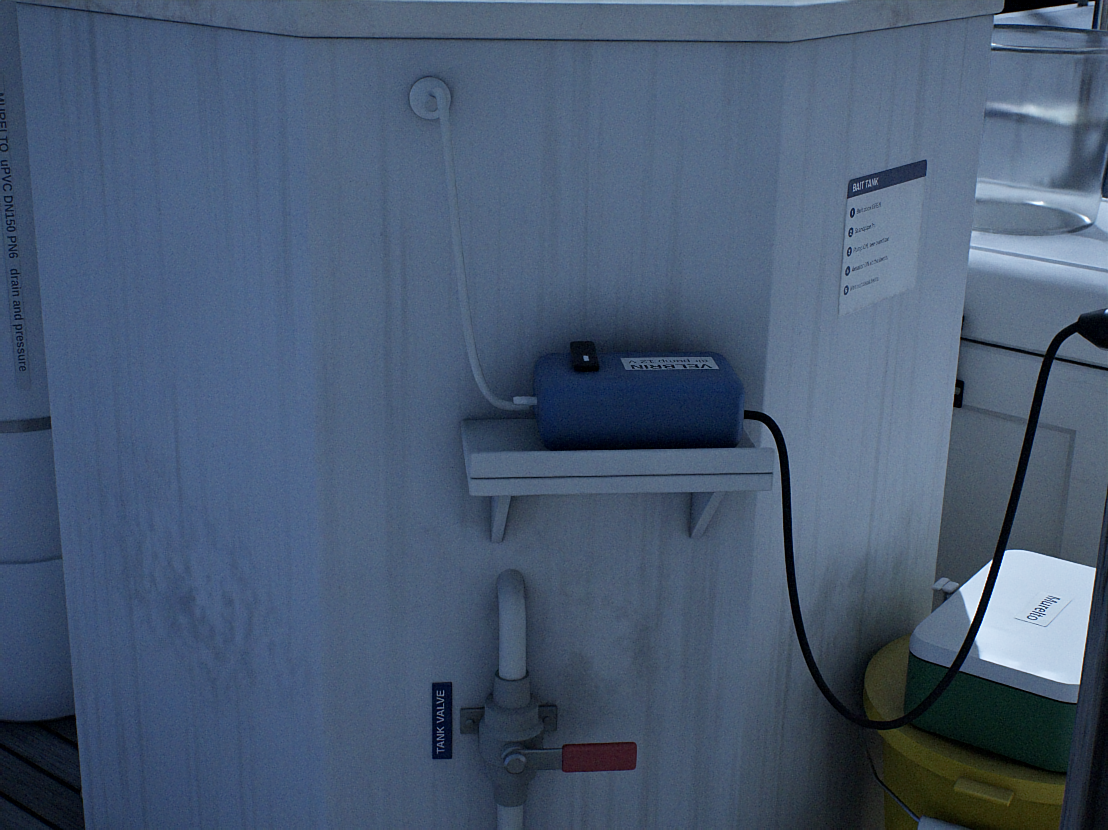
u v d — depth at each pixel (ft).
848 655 4.328
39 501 5.306
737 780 3.993
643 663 3.861
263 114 3.445
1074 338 5.154
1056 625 4.030
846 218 3.783
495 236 3.489
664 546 3.767
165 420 3.932
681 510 3.742
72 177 3.933
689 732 3.935
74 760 5.317
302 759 3.910
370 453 3.620
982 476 5.498
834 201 3.723
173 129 3.647
